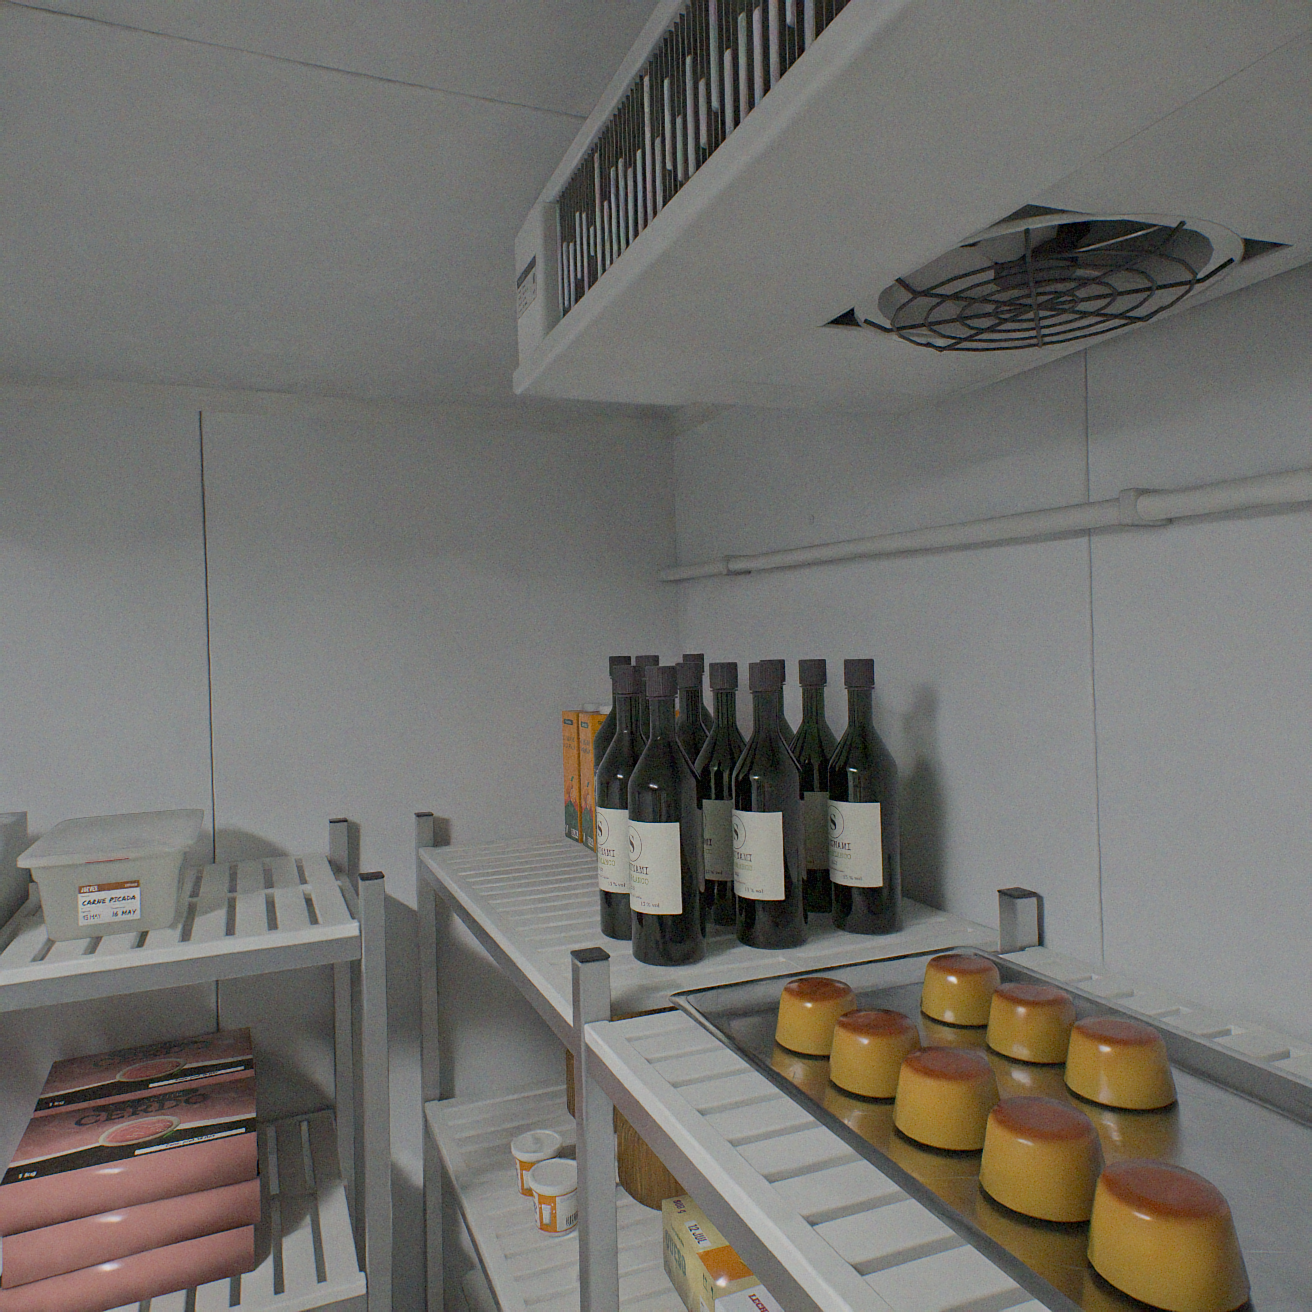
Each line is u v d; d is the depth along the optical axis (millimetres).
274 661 1657
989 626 1124
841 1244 538
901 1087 656
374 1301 1217
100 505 1567
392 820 1726
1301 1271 510
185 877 1456
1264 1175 598
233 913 1631
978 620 1140
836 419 1398
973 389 1057
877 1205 586
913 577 1247
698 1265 1103
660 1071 760
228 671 1631
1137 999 888
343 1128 1654
